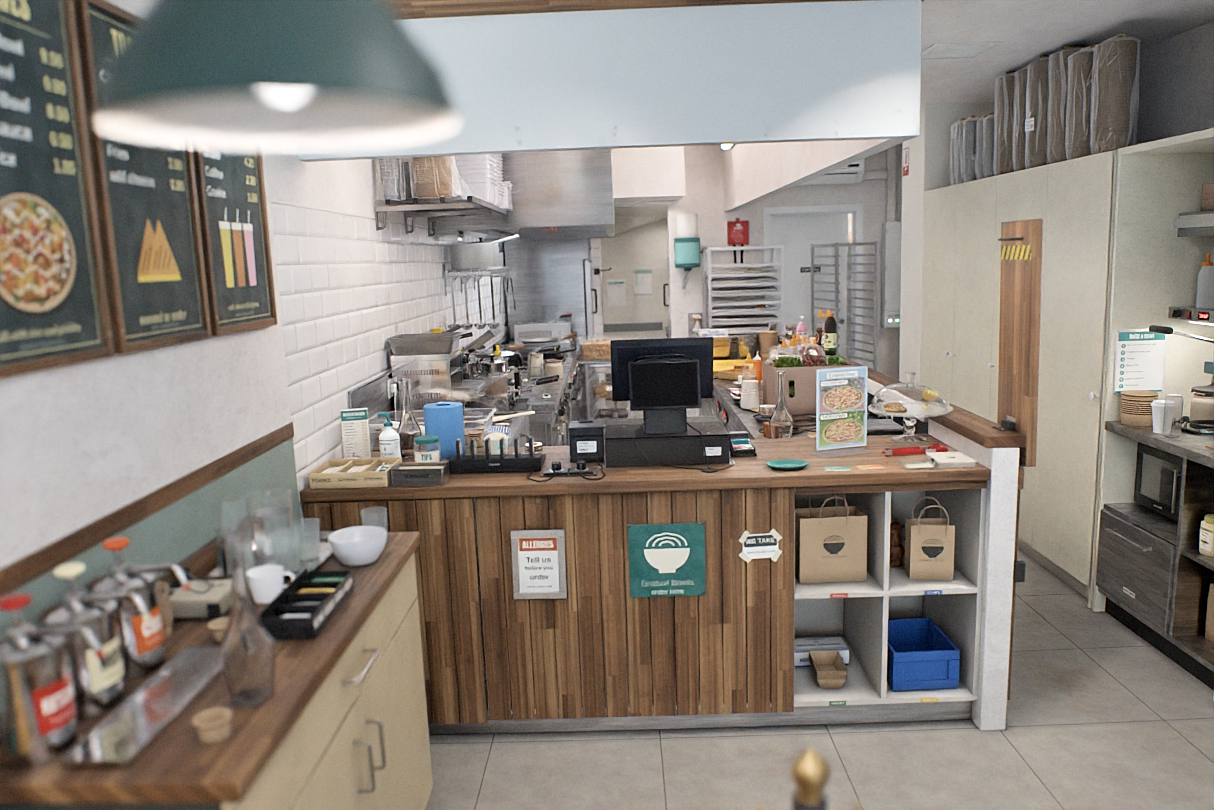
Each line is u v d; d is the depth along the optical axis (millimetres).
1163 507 3721
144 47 552
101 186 1852
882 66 3013
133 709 1550
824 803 1269
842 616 3648
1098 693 3320
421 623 3074
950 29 4011
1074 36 4197
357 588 2146
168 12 564
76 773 1371
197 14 554
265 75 542
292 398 2971
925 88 5487
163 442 2117
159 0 582
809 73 3021
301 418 3048
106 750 1416
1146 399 3744
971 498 3079
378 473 3001
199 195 2310
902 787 2793
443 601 3059
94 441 1835
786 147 5022
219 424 2420
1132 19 3893
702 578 3051
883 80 3021
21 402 1609
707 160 7960
